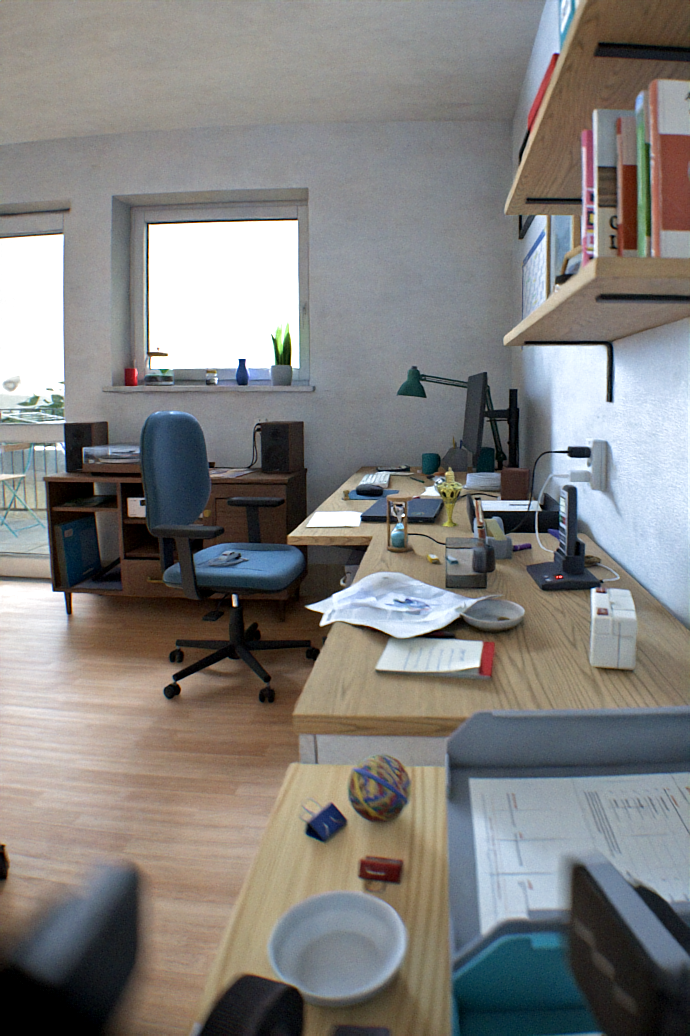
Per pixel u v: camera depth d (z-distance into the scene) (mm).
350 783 505
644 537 1148
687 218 660
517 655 811
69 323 3333
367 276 3164
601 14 655
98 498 3004
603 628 758
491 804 525
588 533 1573
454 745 581
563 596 1053
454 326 3176
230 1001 245
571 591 1080
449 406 3205
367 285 3167
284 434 2942
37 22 2048
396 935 367
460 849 467
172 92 2714
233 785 1623
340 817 503
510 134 3104
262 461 2966
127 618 2885
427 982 345
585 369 1608
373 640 861
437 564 1254
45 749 1729
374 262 3158
